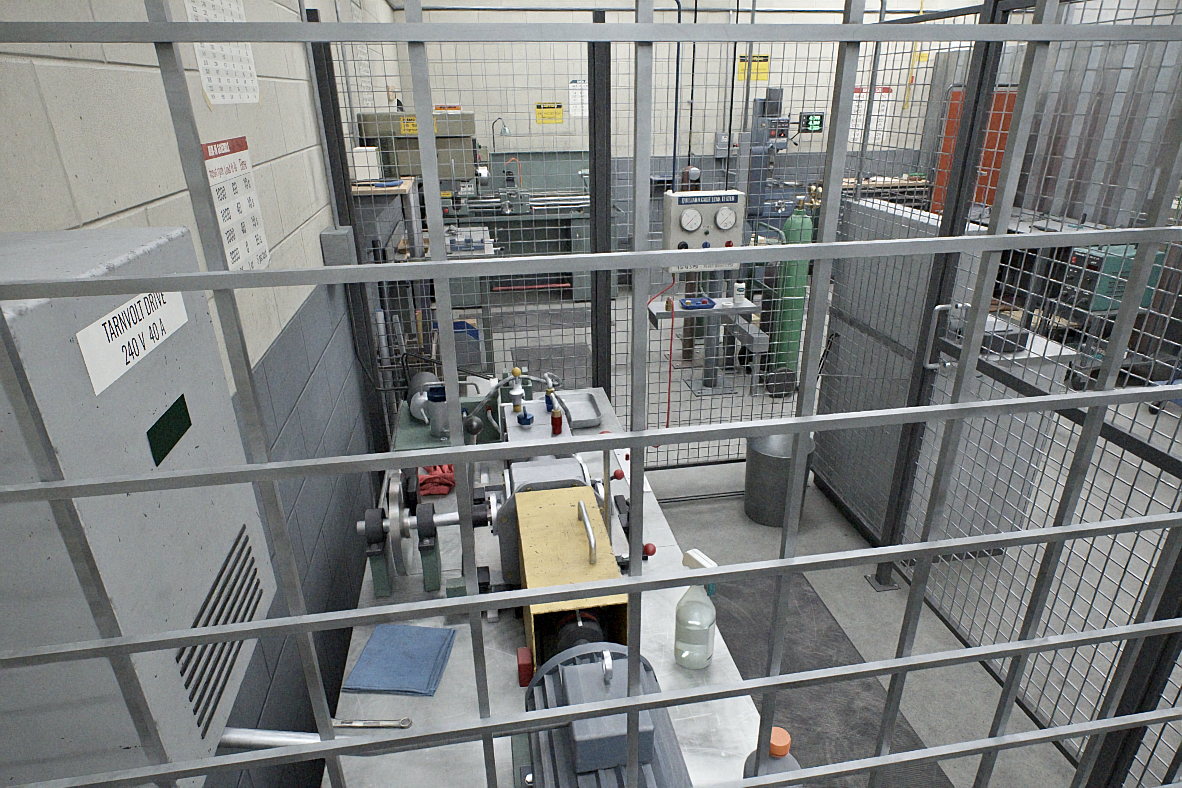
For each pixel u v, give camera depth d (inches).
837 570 112.19
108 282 6.09
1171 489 133.54
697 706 53.27
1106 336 201.75
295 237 80.87
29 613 20.68
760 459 119.21
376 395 115.74
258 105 70.46
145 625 23.02
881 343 104.01
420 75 5.97
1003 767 79.35
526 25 5.84
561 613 47.86
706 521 125.40
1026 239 7.43
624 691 35.25
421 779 47.86
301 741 32.66
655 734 36.84
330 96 96.62
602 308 115.54
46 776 23.14
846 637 98.23
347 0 134.33
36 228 33.06
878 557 8.89
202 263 52.77
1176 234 7.71
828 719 85.43
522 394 74.15
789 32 6.20
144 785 23.98
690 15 245.88
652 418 165.20
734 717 52.30
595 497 61.38
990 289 7.75
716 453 148.88
